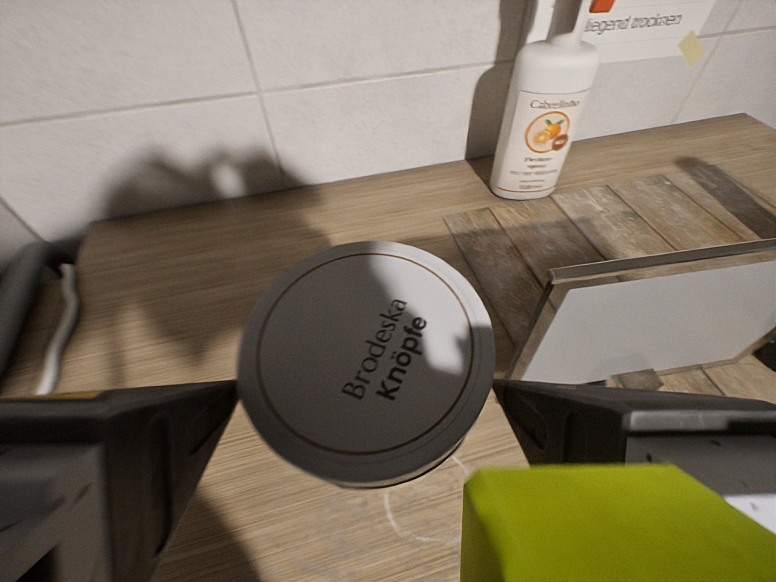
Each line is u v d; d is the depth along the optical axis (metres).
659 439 0.055
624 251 0.344
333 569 0.199
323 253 0.118
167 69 0.309
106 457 0.051
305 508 0.217
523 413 0.094
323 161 0.406
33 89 0.295
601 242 0.352
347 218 0.381
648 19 0.382
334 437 0.089
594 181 0.416
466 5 0.331
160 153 0.356
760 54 0.452
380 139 0.404
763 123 0.491
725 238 0.354
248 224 0.377
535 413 0.087
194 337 0.293
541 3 0.344
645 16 0.379
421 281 0.110
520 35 0.363
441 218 0.379
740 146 0.457
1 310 0.284
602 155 0.448
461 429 0.089
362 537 0.208
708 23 0.404
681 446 0.053
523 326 0.294
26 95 0.297
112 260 0.348
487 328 0.102
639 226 0.366
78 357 0.283
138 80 0.309
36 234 0.381
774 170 0.424
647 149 0.455
